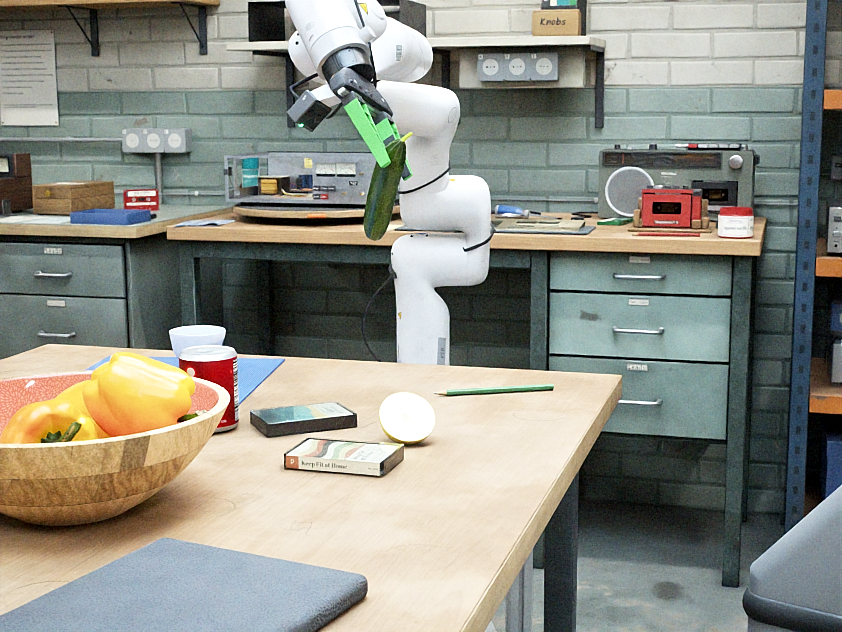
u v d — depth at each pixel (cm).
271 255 330.8
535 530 118.9
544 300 312.9
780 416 360.5
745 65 347.1
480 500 122.6
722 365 305.7
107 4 377.8
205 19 387.3
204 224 334.1
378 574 103.8
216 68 390.2
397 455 134.2
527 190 369.6
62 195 364.9
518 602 221.9
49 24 403.1
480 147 371.2
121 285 341.5
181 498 123.7
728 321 303.6
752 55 346.1
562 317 314.6
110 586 96.2
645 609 298.8
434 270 225.4
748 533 350.0
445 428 149.2
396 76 196.9
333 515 118.5
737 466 306.5
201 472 132.2
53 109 407.3
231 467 134.0
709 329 305.1
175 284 367.4
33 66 406.8
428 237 226.7
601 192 344.5
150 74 396.7
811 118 297.1
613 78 357.4
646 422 313.1
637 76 355.6
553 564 175.2
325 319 393.7
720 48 348.1
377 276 386.6
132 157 402.7
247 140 391.4
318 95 167.4
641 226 315.3
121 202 406.4
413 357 228.1
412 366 183.4
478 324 380.4
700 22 348.4
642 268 307.1
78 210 368.0
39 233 343.9
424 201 219.8
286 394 166.7
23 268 349.0
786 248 352.0
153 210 379.7
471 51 347.0
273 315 391.6
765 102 347.2
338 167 335.3
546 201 368.9
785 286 353.8
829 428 326.9
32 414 112.3
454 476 130.4
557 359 316.7
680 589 310.7
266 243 330.6
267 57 384.8
